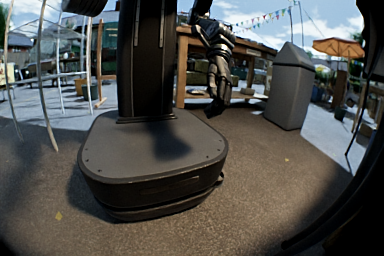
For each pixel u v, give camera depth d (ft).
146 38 1.311
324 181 0.802
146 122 1.524
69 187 1.094
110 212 0.738
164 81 1.521
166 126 1.449
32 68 7.451
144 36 1.297
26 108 3.278
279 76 3.073
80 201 0.961
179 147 1.059
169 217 0.985
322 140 1.880
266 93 6.144
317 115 3.869
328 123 2.813
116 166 0.771
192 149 1.033
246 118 3.803
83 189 1.145
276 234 0.518
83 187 1.175
